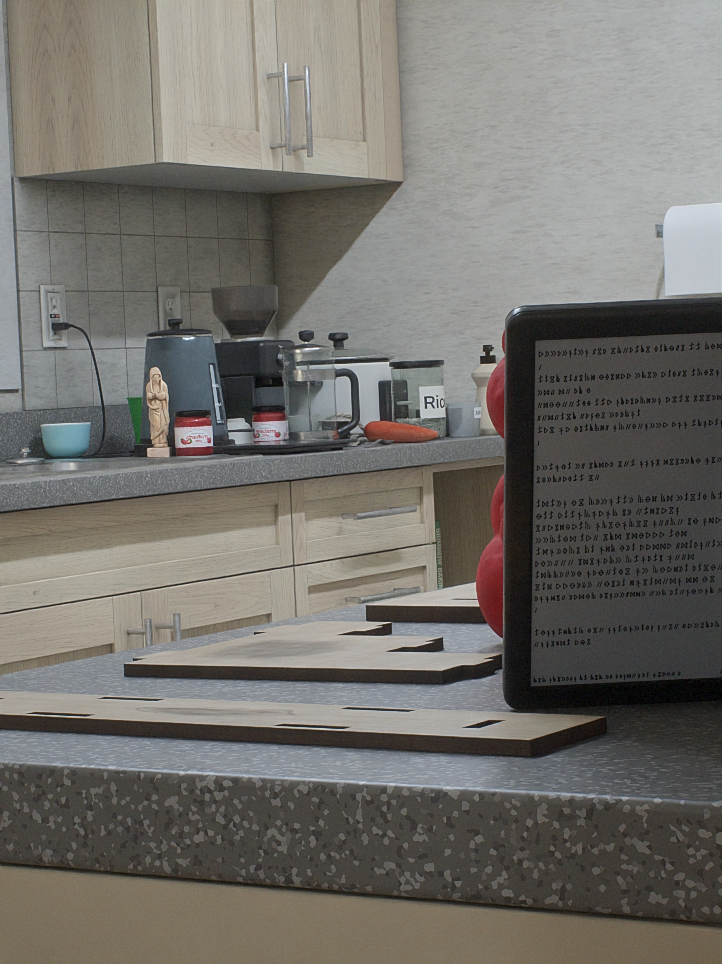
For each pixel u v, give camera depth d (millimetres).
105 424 4555
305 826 841
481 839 805
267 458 4067
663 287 4738
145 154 4344
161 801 872
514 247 4900
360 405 4809
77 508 3679
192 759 894
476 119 4927
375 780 831
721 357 906
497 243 4919
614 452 925
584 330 896
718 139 4661
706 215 4542
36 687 1127
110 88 4375
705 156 4677
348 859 833
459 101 4944
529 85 4861
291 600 4161
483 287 4942
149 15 4323
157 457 4266
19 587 3564
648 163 4738
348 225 5097
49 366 4565
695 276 4550
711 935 767
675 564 952
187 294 4934
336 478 4285
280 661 1135
